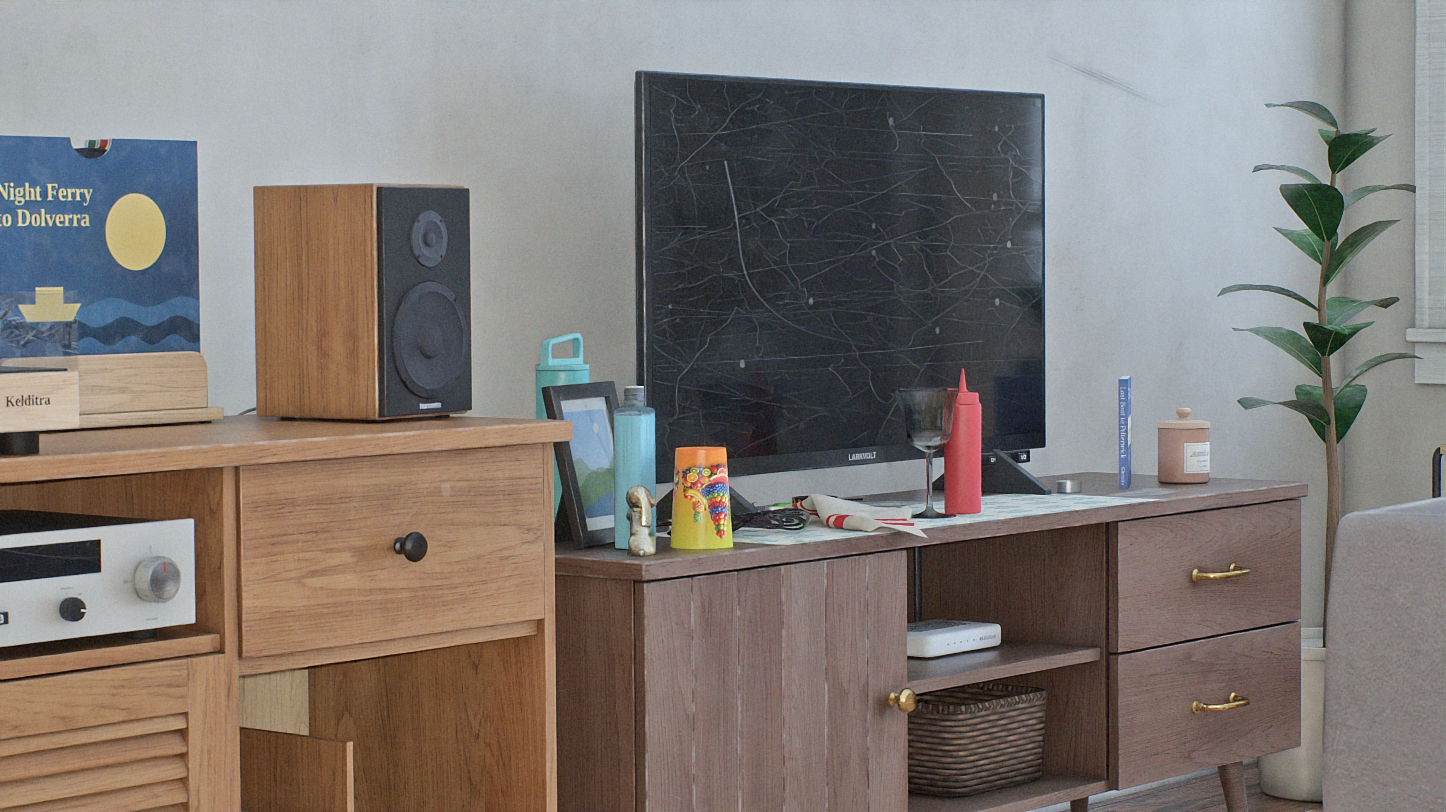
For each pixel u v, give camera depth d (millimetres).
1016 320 4976
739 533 4256
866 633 4246
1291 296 5561
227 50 4005
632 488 3996
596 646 3952
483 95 4358
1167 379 5715
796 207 4548
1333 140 5470
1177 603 4841
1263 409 5976
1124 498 4800
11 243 3546
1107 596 4732
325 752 3667
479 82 4352
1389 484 6157
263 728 3975
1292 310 6049
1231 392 5886
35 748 3196
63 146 3598
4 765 3173
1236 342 5895
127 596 3298
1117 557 4714
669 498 4464
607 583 3936
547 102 4456
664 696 3933
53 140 3587
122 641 3332
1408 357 5564
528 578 3736
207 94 3982
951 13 5185
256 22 4041
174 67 3940
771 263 4508
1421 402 6106
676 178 4346
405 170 4248
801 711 4143
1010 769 4672
